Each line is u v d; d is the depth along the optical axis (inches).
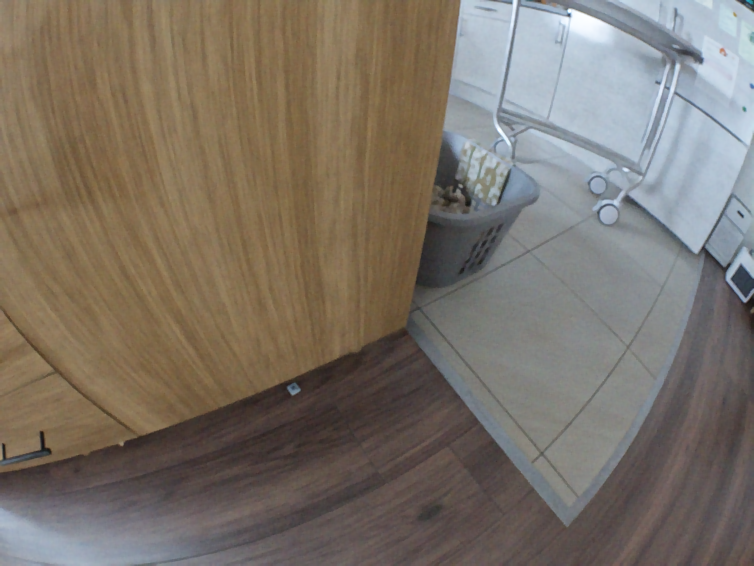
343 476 19.70
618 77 44.75
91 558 8.65
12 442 7.42
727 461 14.54
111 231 8.10
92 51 4.35
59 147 5.29
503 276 34.98
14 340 6.51
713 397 21.60
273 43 7.58
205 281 11.83
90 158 6.28
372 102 10.86
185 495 16.47
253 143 9.53
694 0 16.77
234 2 6.01
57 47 3.37
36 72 3.28
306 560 14.71
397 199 14.91
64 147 5.42
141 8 4.50
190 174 8.89
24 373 7.38
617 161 41.22
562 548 14.51
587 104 54.87
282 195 11.50
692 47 19.20
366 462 20.60
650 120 36.66
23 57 2.56
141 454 17.77
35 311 7.02
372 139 12.00
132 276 9.58
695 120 31.54
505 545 15.57
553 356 27.61
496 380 25.87
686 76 28.88
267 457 20.06
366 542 16.15
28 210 5.35
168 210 9.13
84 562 7.86
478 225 26.36
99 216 7.51
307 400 23.80
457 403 24.32
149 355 12.16
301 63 8.52
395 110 11.60
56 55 3.51
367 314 19.86
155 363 12.66
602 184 51.04
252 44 7.27
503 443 21.66
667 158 40.75
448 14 9.48
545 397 24.55
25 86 3.22
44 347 7.91
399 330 29.20
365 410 23.61
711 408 20.59
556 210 46.47
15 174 4.39
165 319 11.65
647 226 47.82
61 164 5.62
